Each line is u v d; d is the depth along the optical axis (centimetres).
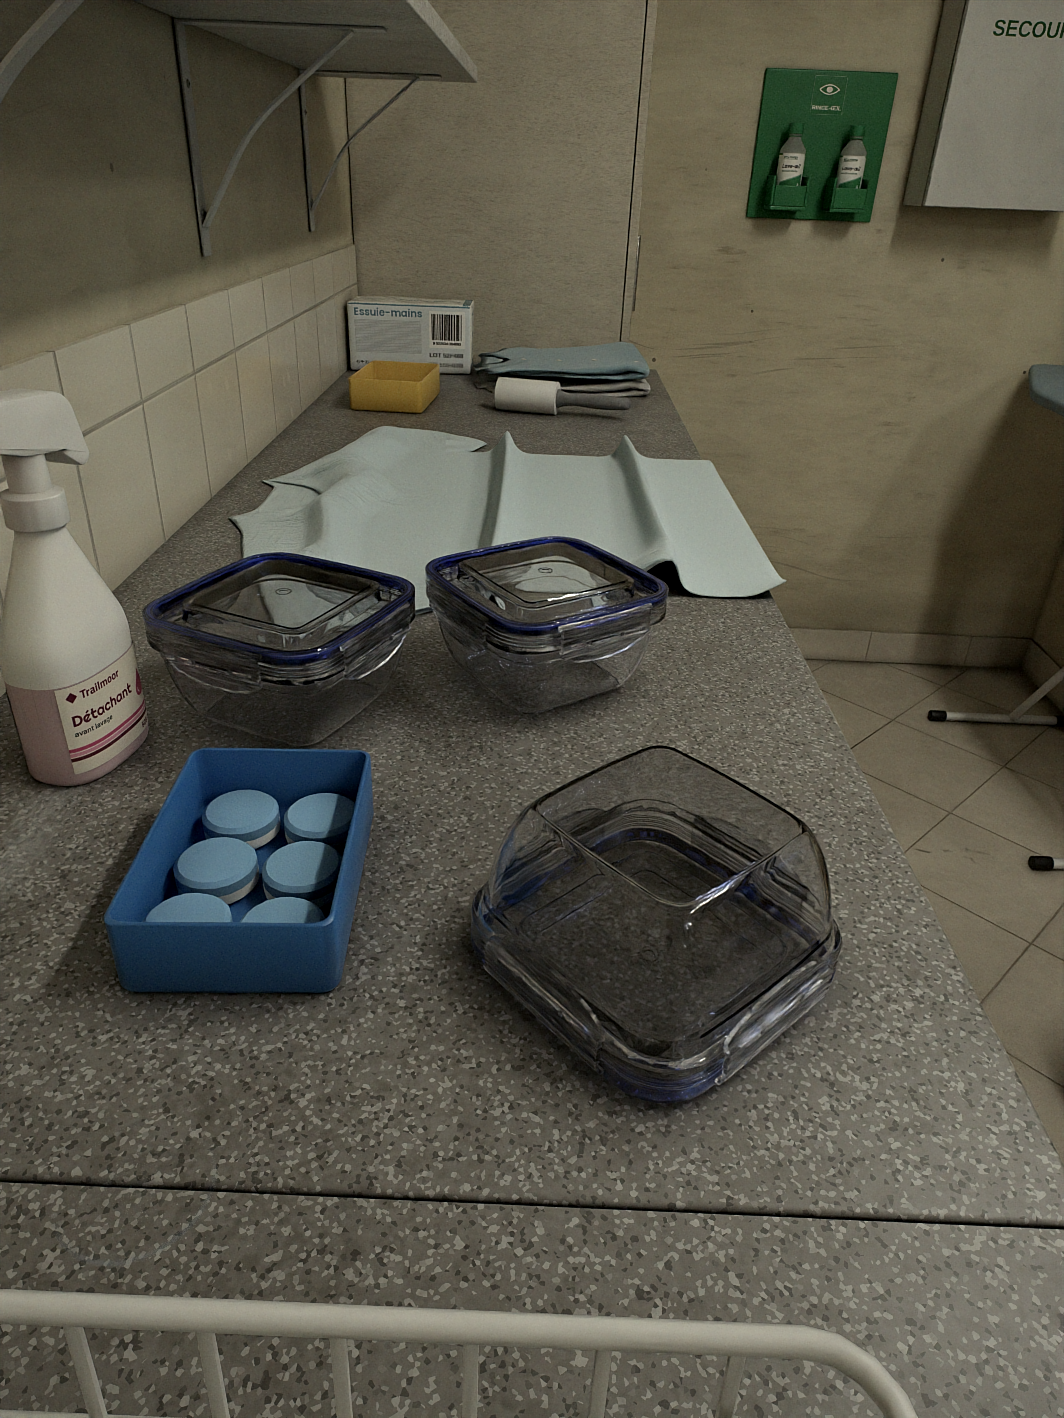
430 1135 38.5
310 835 52.2
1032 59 197.2
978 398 246.0
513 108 173.1
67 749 57.2
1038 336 238.2
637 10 165.4
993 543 265.5
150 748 62.9
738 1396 30.6
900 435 251.2
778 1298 33.3
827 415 249.1
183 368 99.7
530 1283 33.5
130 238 87.4
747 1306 33.1
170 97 95.1
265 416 129.7
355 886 49.5
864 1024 44.4
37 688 54.9
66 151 75.3
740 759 64.3
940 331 238.1
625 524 104.5
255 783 56.1
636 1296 33.2
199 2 84.4
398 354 179.1
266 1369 30.8
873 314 236.5
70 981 44.9
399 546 96.7
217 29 101.4
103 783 59.2
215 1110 39.1
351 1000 44.5
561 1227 35.3
